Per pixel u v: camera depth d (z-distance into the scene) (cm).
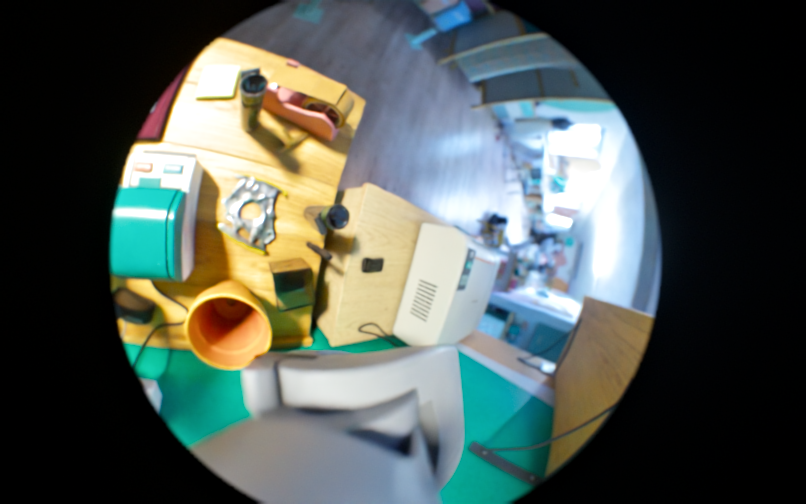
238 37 35.2
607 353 15.4
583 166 257.5
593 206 372.9
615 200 222.6
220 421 13.3
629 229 155.7
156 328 16.2
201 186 21.1
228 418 14.6
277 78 18.3
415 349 7.8
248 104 15.5
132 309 11.0
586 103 117.4
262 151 26.8
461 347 58.5
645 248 87.6
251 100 14.5
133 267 9.4
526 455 14.9
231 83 16.8
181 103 12.4
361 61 90.3
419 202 166.9
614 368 11.3
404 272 52.3
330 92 22.6
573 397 19.6
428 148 157.8
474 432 22.8
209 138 19.2
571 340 39.2
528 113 189.5
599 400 10.8
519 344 250.8
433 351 7.2
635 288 97.8
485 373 43.6
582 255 548.1
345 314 42.1
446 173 184.8
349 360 6.5
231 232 24.5
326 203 38.7
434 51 127.0
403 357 6.2
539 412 25.5
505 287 222.2
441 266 44.9
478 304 59.7
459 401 7.8
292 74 19.1
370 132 115.9
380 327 51.5
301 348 39.3
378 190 39.8
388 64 103.7
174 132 13.9
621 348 11.7
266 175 28.9
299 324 40.9
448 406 6.6
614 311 18.3
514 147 345.5
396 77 112.7
